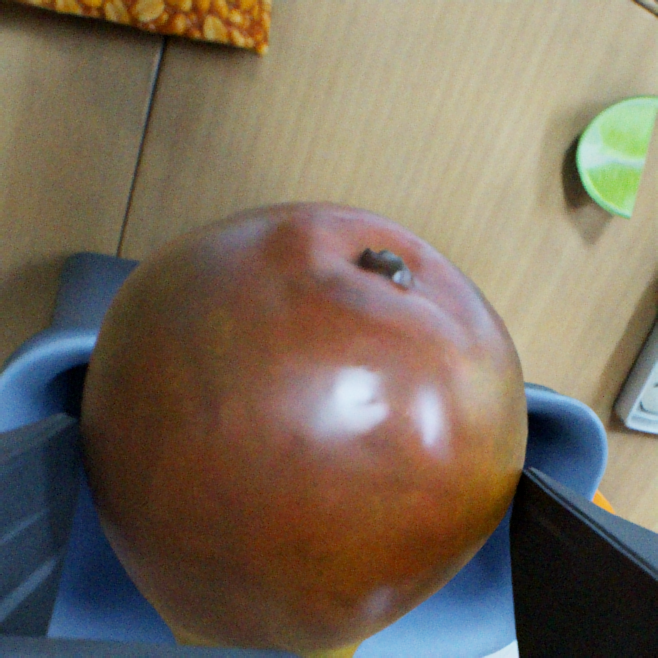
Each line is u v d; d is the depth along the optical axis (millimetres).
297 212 116
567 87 372
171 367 105
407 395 106
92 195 331
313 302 105
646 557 99
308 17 320
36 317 351
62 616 301
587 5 353
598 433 322
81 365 366
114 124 319
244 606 115
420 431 108
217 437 102
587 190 406
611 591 104
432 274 120
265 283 105
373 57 336
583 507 119
